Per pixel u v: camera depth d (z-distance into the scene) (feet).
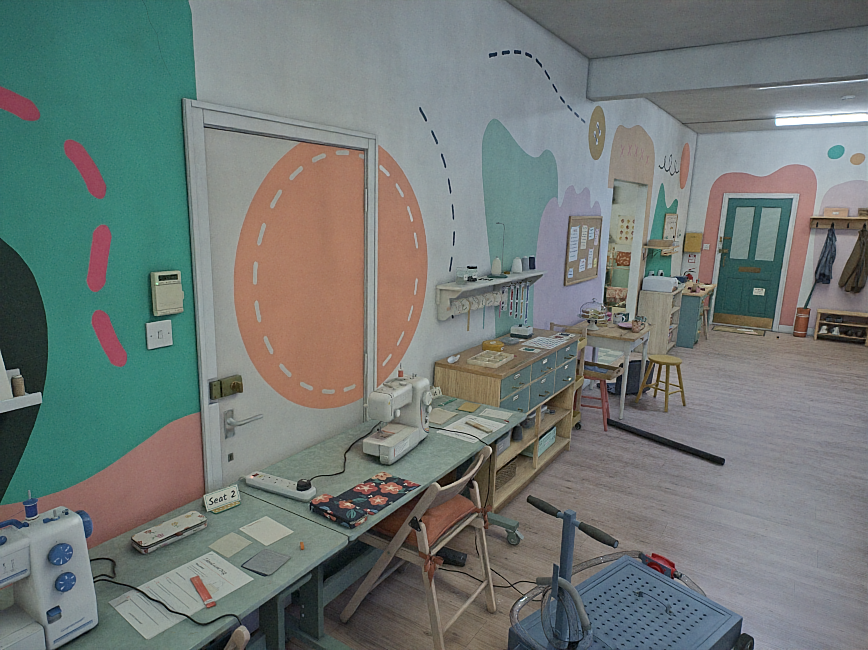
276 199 7.388
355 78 8.290
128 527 6.282
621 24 12.898
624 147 19.813
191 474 6.859
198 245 6.449
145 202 5.948
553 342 12.902
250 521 6.369
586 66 15.801
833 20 12.431
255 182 7.080
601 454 14.287
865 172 26.928
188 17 6.080
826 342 27.692
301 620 7.527
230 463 7.341
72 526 4.547
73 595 4.547
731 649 8.067
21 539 4.301
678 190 28.361
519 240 13.704
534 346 12.492
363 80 8.435
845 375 22.056
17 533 4.371
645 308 24.258
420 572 9.508
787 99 20.938
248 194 7.016
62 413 5.552
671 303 23.676
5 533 4.369
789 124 24.819
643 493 12.383
